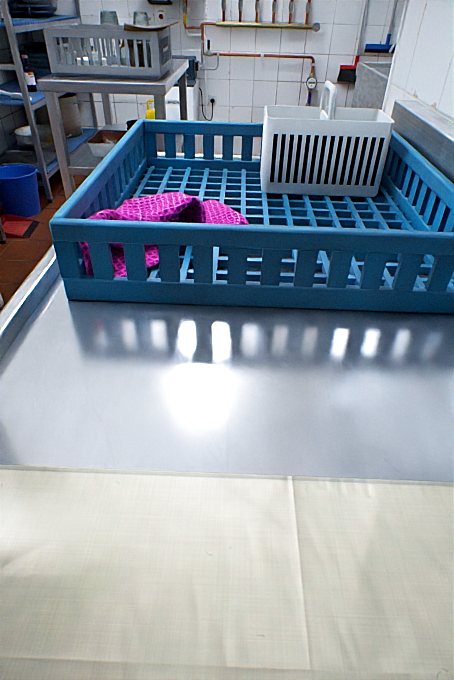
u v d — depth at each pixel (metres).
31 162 3.062
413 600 0.271
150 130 0.854
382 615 0.264
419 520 0.313
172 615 0.261
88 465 0.343
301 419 0.386
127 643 0.249
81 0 3.423
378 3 3.385
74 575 0.277
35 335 0.470
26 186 2.732
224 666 0.241
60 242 0.479
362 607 0.267
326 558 0.290
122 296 0.518
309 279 0.499
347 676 0.239
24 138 3.206
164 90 1.695
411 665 0.244
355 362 0.448
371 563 0.288
